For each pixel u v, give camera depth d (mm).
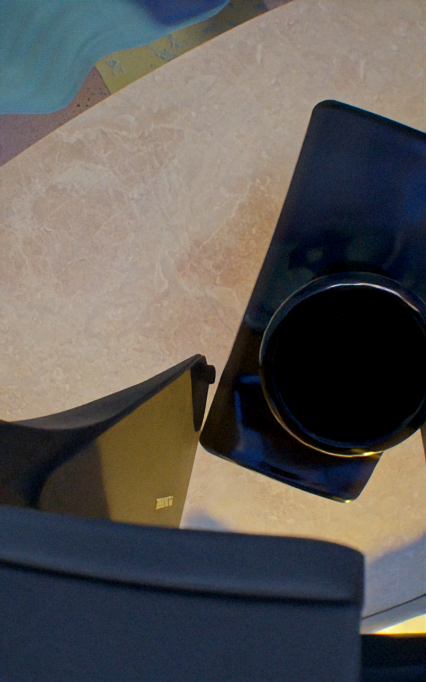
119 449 87
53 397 300
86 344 287
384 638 61
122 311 280
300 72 234
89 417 85
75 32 198
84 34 204
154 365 287
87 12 182
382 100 234
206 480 307
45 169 260
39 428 64
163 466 112
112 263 272
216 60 236
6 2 144
